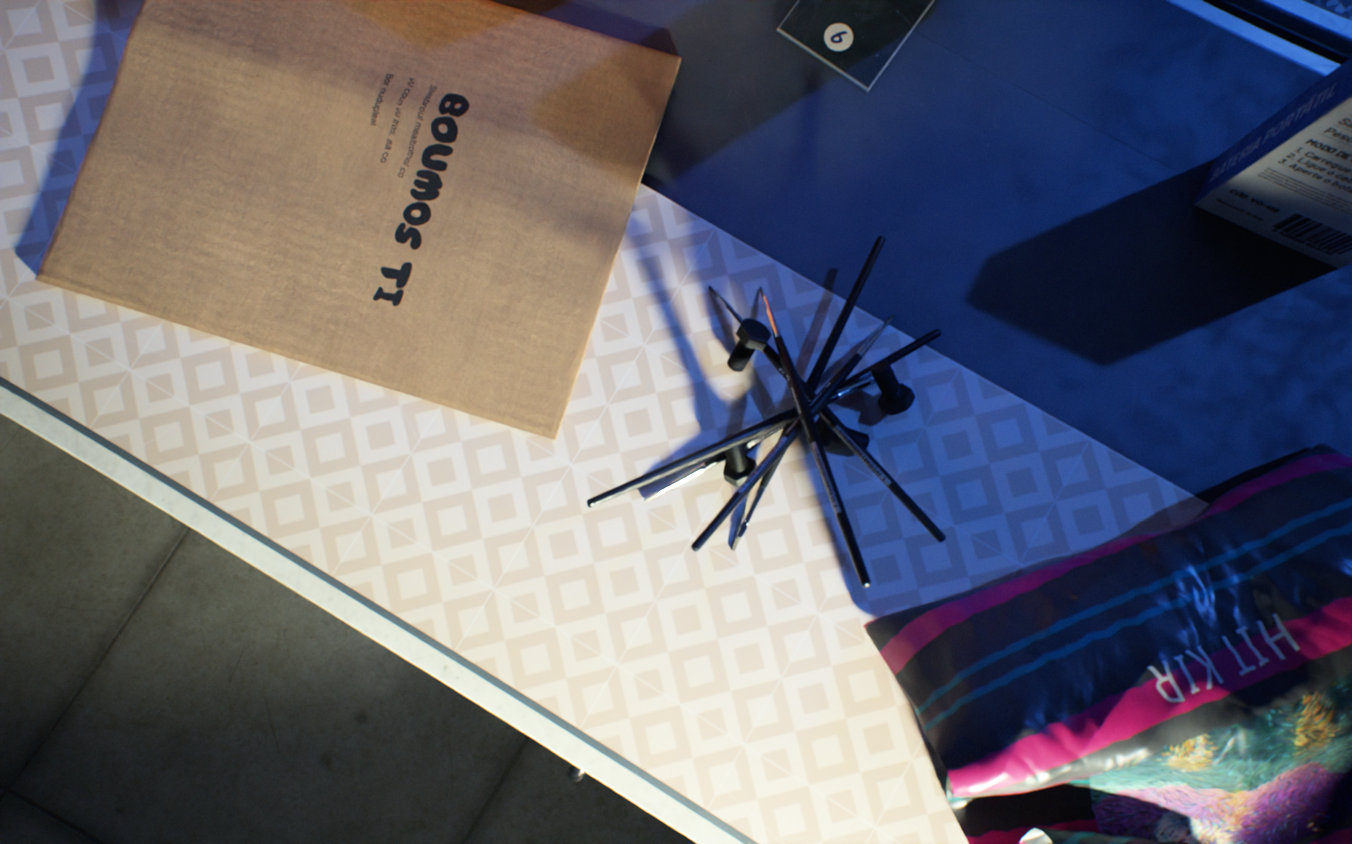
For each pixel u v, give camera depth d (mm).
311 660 1006
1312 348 461
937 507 452
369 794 989
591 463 459
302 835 985
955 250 470
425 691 1000
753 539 453
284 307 467
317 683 1003
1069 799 429
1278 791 415
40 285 475
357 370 462
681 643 447
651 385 463
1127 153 474
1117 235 469
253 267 469
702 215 475
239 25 483
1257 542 393
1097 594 394
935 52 483
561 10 490
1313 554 382
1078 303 466
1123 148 475
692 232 471
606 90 479
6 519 1031
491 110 476
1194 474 455
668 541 453
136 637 1013
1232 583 392
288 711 1000
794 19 486
